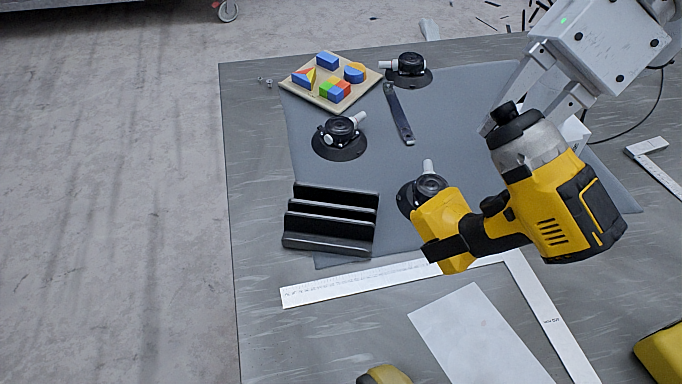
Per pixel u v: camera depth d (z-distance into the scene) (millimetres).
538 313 684
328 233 755
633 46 360
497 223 417
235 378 1502
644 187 862
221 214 1957
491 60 1142
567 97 396
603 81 369
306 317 678
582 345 655
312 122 969
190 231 1895
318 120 974
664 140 932
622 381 622
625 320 682
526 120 358
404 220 798
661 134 963
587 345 655
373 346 650
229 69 1101
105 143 2242
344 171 875
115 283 1729
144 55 2761
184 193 2033
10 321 1623
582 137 834
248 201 826
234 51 2803
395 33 2969
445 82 1071
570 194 346
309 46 2852
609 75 368
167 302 1680
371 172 874
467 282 721
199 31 2954
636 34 357
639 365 637
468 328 670
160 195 2023
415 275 725
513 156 361
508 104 371
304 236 760
